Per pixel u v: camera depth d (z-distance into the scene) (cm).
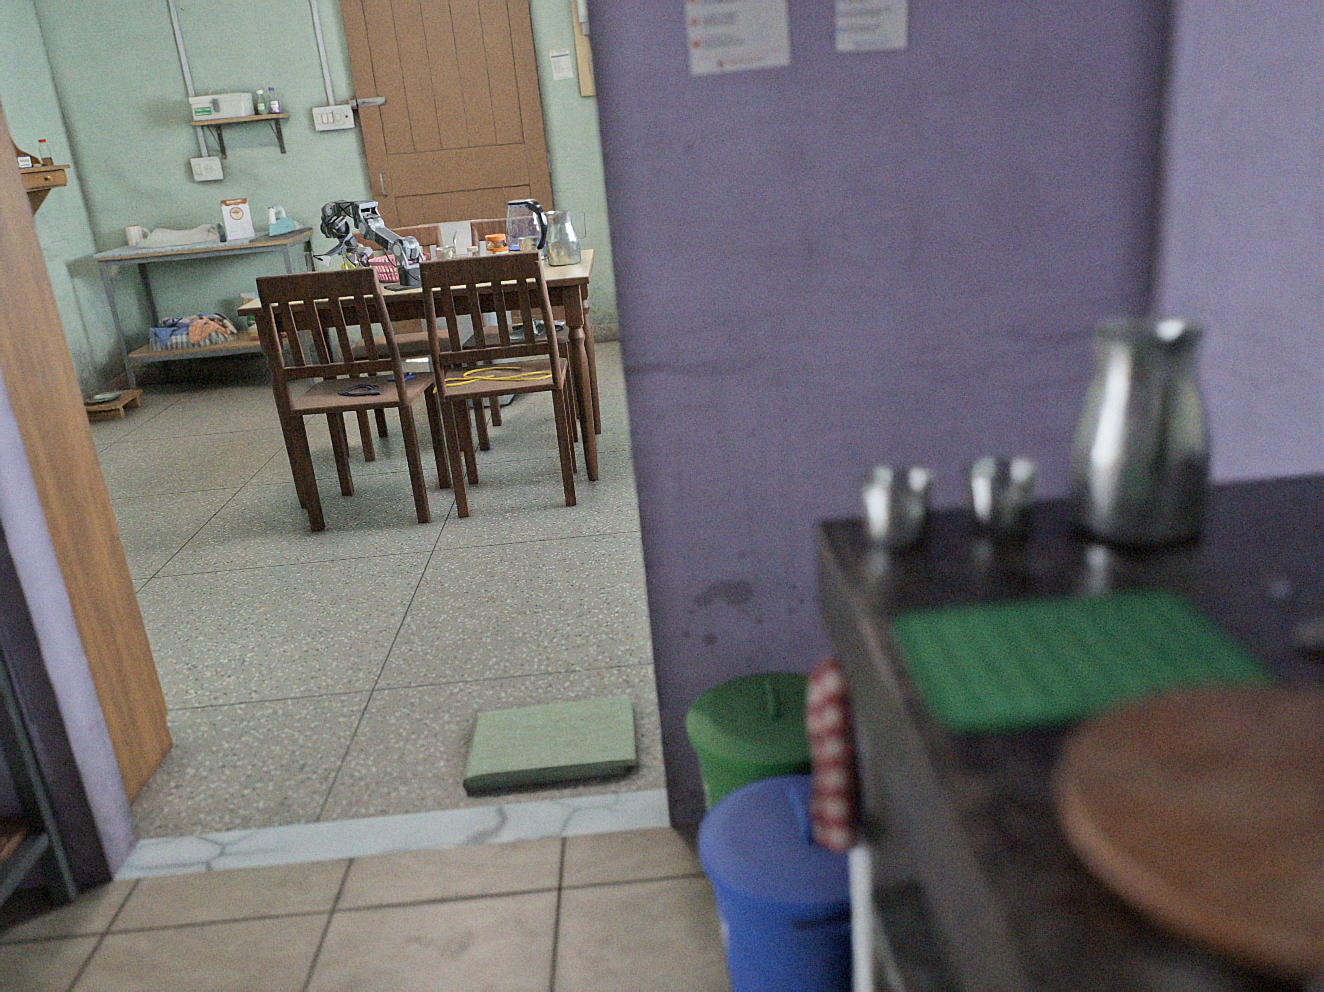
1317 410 137.3
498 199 614.6
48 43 583.1
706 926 183.0
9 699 189.9
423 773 233.6
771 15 162.9
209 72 590.8
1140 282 178.4
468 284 349.1
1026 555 102.1
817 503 188.9
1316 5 129.9
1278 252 142.5
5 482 186.2
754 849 146.6
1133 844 57.6
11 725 190.4
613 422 480.3
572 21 589.3
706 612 194.9
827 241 174.3
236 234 587.0
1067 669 81.6
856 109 167.9
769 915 141.8
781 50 164.6
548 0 585.5
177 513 414.2
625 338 178.1
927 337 180.1
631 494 389.4
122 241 617.9
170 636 310.4
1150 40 166.3
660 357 179.4
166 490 443.3
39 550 194.4
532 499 393.7
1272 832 57.5
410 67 590.3
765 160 169.9
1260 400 150.0
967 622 90.0
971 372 182.3
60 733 197.8
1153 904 54.7
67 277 582.8
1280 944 50.4
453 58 589.6
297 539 376.0
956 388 183.1
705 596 193.9
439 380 363.0
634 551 339.4
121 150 602.0
